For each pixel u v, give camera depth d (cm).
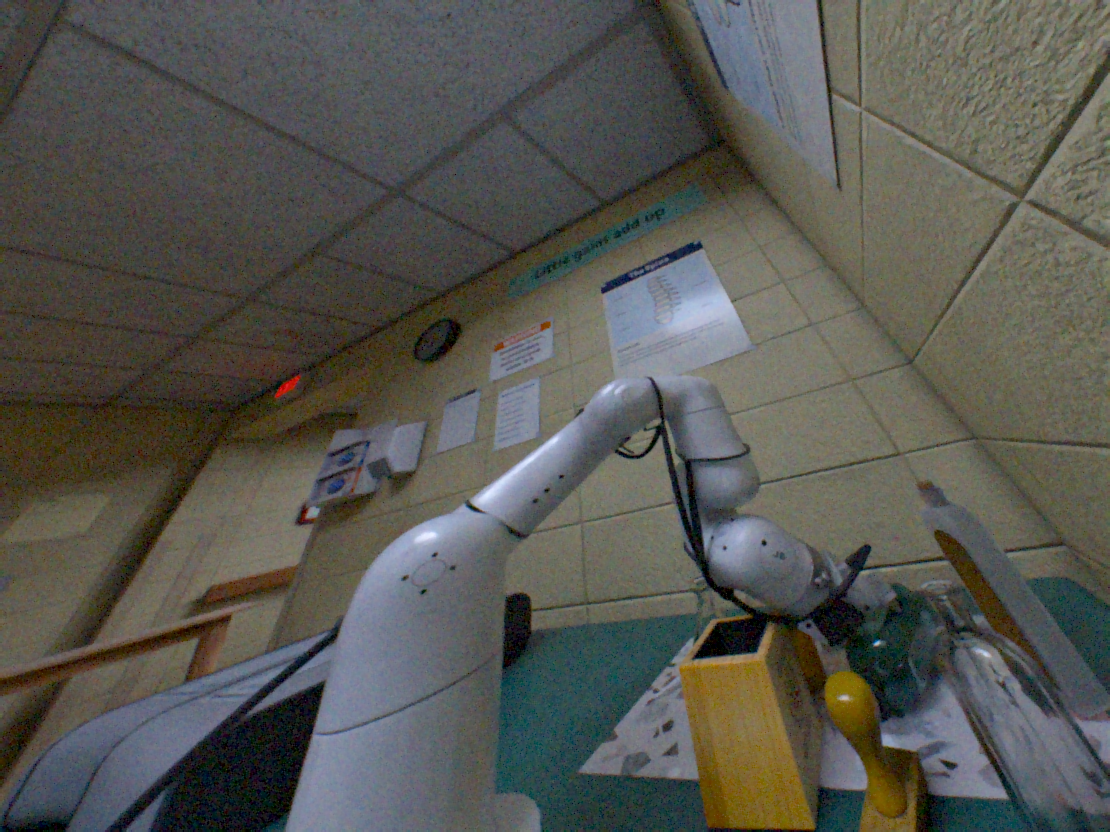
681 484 34.7
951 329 37.9
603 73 100.8
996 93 16.5
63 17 69.9
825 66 29.3
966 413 51.0
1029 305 23.4
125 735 38.6
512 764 30.9
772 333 80.6
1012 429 38.7
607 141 120.6
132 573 182.8
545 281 138.4
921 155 24.6
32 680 115.0
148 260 123.5
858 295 71.7
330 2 76.1
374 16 79.6
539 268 146.0
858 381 66.9
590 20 89.0
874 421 62.3
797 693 26.0
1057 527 44.0
